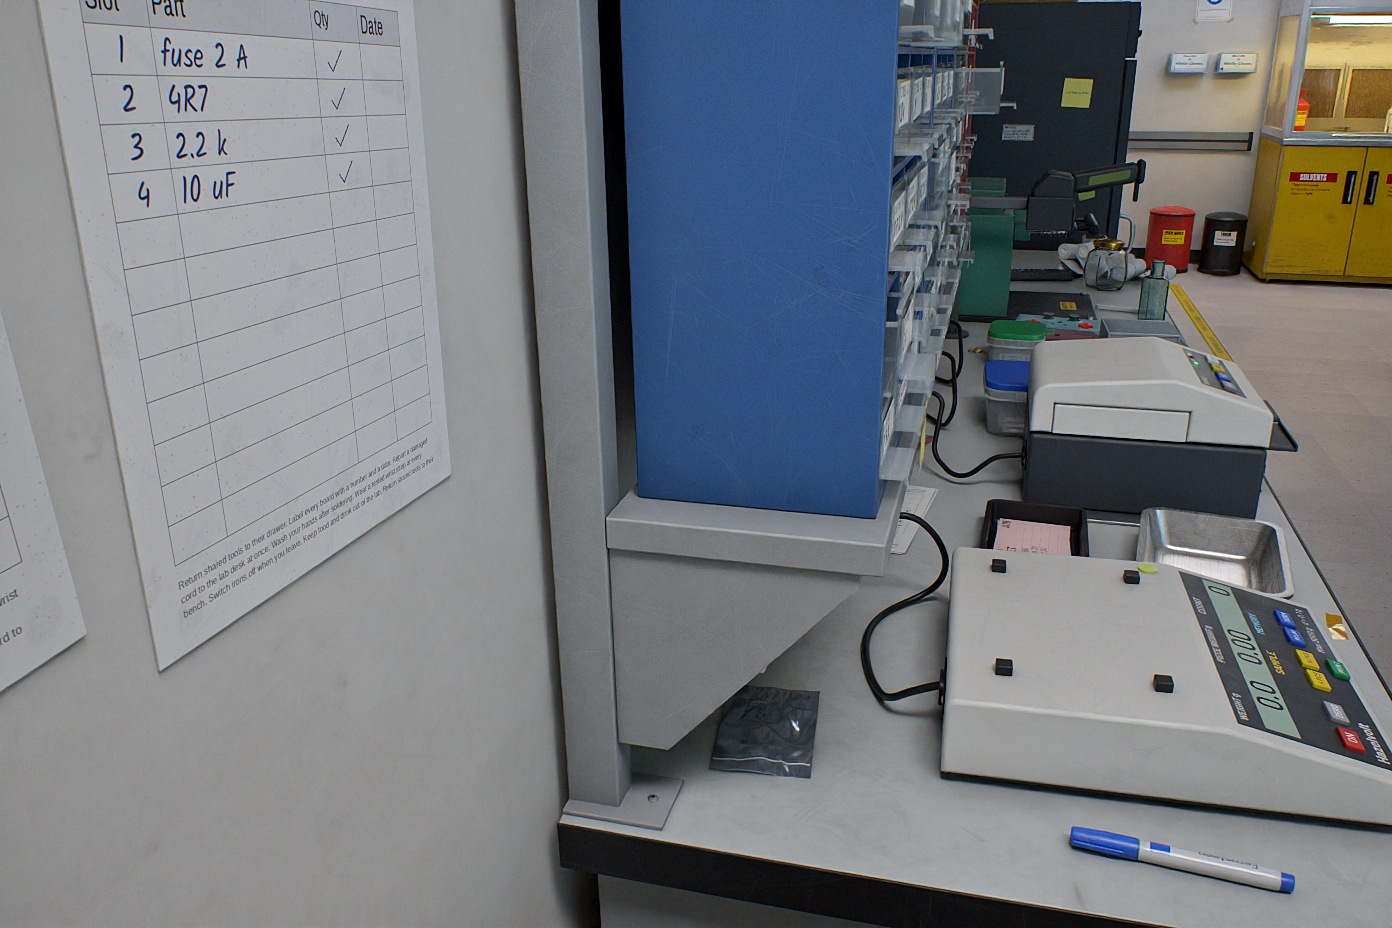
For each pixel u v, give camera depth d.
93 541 0.346
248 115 0.398
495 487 0.633
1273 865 0.692
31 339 0.317
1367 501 3.530
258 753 0.437
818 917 0.738
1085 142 2.811
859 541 0.635
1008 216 2.027
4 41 0.300
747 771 0.793
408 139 0.507
